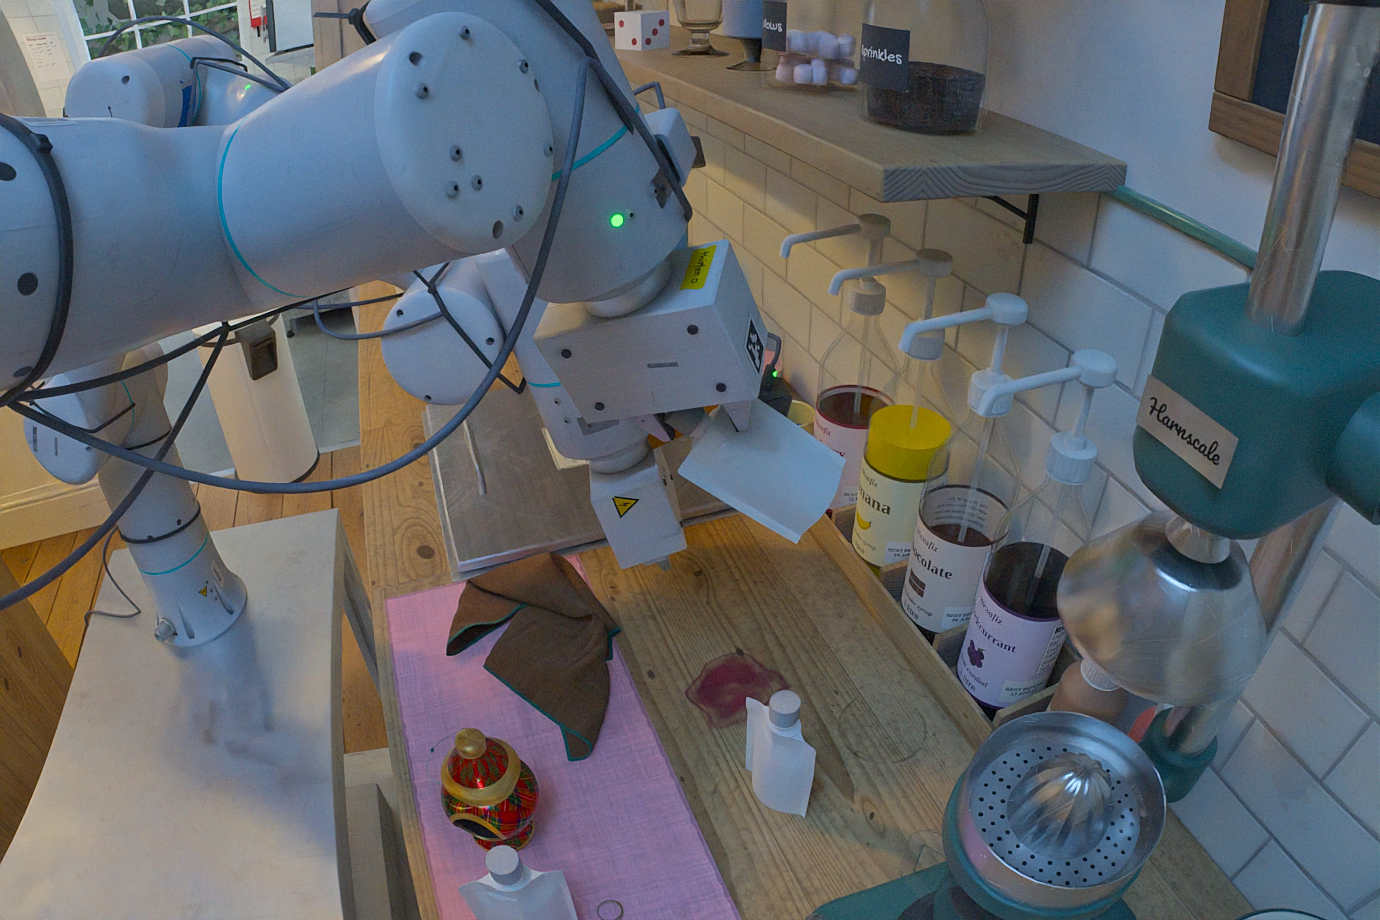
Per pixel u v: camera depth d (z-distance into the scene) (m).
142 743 0.803
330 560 1.108
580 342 0.468
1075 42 0.541
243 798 0.764
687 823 0.617
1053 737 0.416
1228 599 0.249
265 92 0.601
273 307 0.361
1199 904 0.509
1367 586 0.393
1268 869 0.481
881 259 0.887
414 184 0.261
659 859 0.588
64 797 0.719
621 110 0.368
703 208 1.364
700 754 0.676
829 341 1.049
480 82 0.283
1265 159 0.414
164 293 0.271
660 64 0.846
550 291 0.420
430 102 0.260
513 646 0.758
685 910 0.551
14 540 2.163
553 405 0.642
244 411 2.286
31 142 0.201
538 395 0.647
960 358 0.792
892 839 0.600
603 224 0.389
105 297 0.239
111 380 0.304
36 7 3.825
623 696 0.728
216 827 0.725
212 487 2.490
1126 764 0.390
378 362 1.271
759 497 0.556
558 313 0.480
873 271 0.652
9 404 0.240
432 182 0.266
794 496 0.555
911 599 0.742
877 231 0.732
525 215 0.313
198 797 0.754
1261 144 0.397
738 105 0.632
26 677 1.355
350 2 1.854
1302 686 0.450
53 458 0.708
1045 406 0.686
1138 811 0.365
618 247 0.400
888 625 0.778
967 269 0.748
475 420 1.089
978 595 0.649
